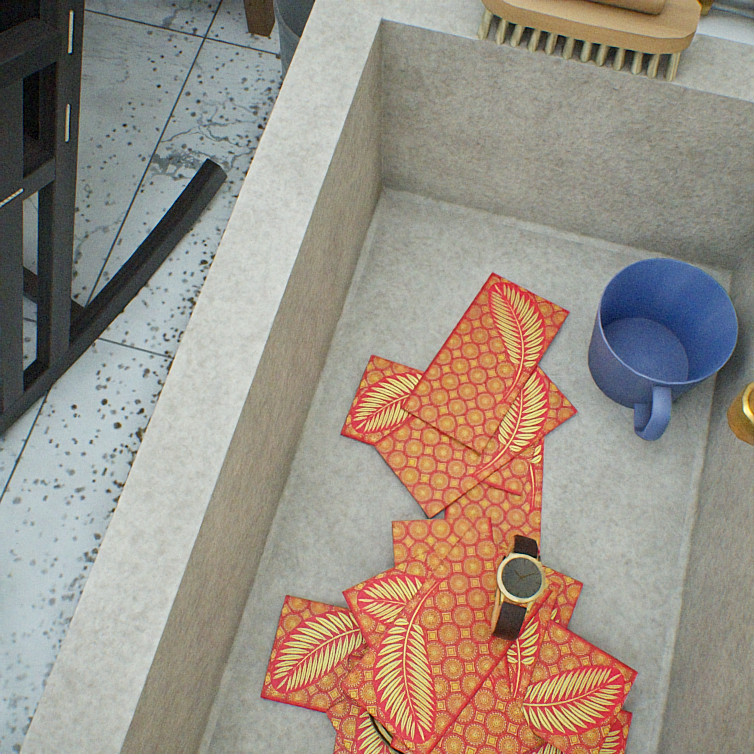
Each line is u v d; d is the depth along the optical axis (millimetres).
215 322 677
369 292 956
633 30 725
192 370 663
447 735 753
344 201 823
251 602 838
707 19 917
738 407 360
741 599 701
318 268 786
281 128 741
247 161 1585
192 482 632
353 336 938
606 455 893
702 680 736
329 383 919
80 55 1064
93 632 595
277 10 1362
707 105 772
